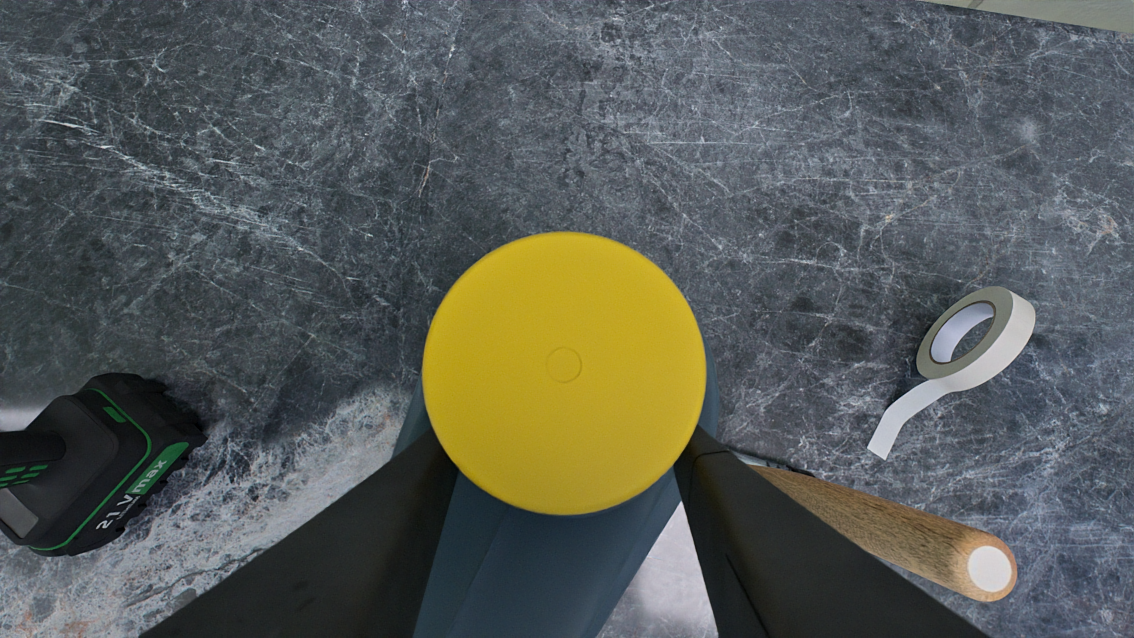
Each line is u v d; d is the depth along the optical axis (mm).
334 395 420
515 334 80
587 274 82
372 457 412
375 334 428
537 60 468
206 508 405
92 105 459
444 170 451
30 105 458
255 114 458
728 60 469
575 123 459
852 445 416
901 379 424
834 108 463
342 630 56
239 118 458
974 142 458
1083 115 463
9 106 458
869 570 64
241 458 411
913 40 474
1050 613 397
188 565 398
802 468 413
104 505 363
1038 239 444
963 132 460
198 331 427
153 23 472
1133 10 527
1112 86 468
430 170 451
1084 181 453
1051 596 399
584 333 80
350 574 63
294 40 470
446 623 114
